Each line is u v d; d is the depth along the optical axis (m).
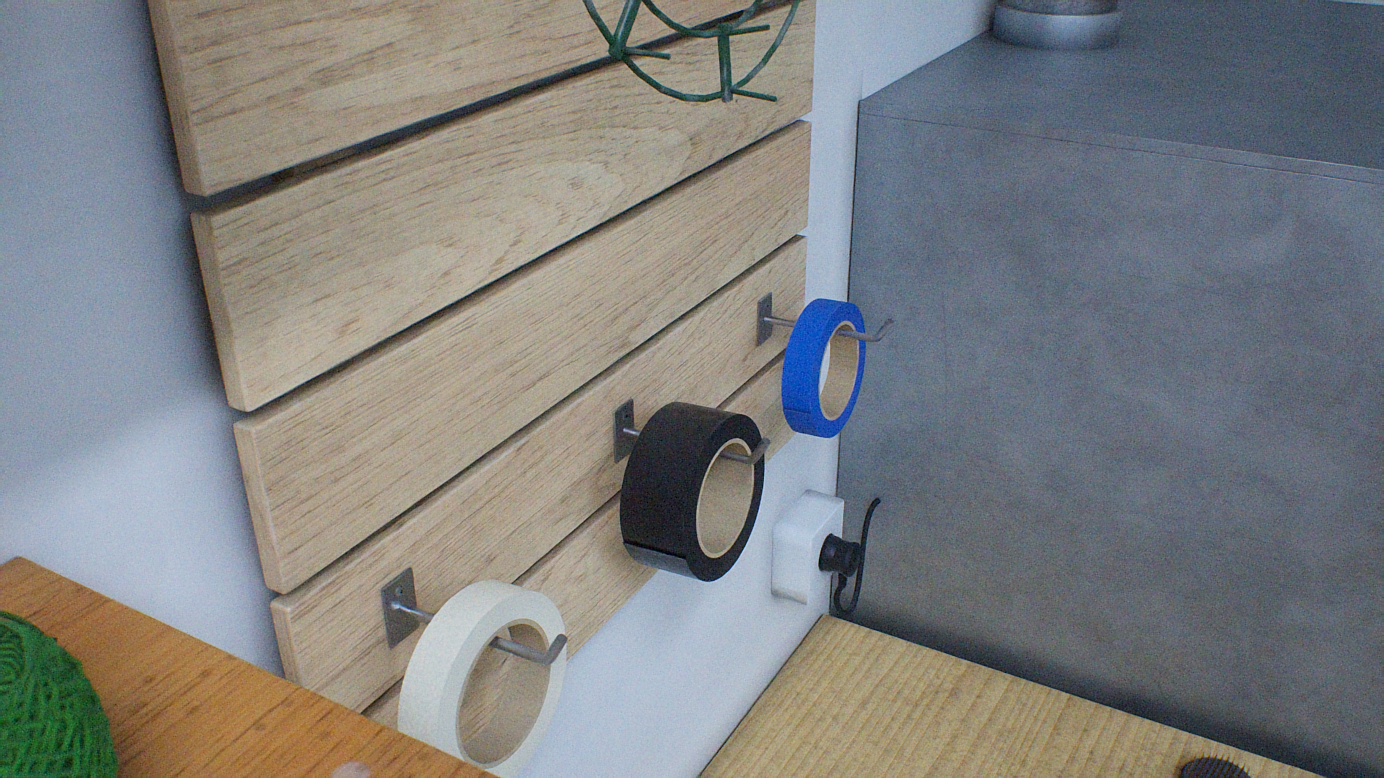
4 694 0.311
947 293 1.194
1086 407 1.169
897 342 1.244
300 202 0.537
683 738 1.139
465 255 0.647
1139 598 1.225
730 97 0.694
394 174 0.585
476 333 0.671
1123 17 1.534
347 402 0.593
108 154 0.482
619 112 0.746
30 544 0.490
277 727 0.397
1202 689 1.231
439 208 0.620
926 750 1.217
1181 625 1.214
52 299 0.475
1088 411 1.170
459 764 0.382
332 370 0.596
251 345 0.531
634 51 0.588
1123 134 1.050
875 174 1.180
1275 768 1.189
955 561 1.319
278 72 0.510
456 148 0.621
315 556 0.597
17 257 0.458
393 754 0.386
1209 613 1.193
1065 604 1.272
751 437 0.837
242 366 0.529
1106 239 1.093
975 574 1.313
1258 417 1.090
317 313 0.561
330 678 0.628
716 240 0.900
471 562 0.716
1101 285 1.113
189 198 0.521
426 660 0.610
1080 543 1.233
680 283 0.866
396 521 0.658
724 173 0.887
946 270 1.184
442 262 0.632
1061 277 1.129
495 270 0.673
